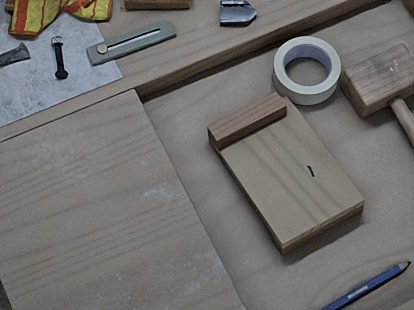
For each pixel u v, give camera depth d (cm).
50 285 138.3
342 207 143.3
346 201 143.8
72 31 156.1
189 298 137.5
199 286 138.3
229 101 156.0
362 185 149.8
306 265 144.3
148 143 147.8
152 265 139.6
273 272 143.8
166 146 152.6
